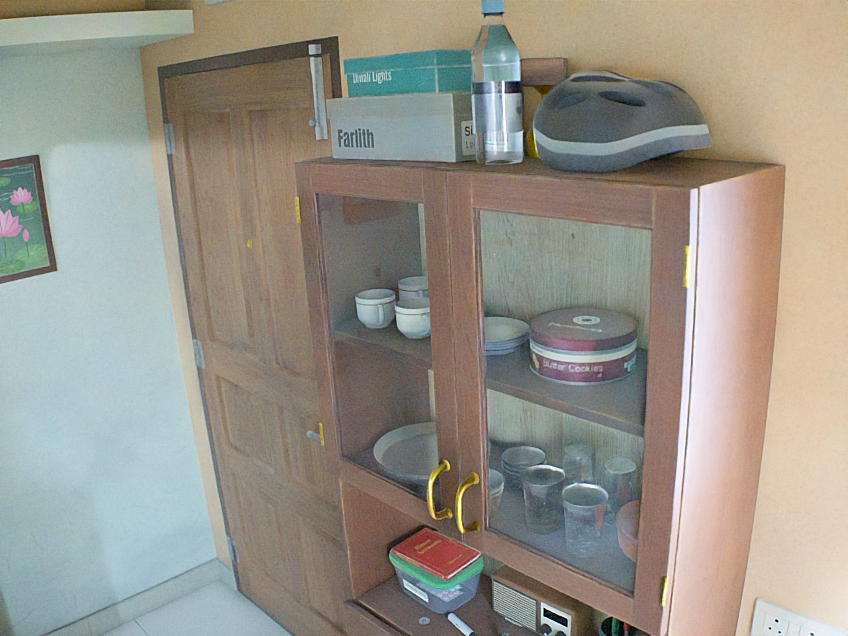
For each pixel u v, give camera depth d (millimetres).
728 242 938
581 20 1243
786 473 1166
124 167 2512
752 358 1065
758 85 1055
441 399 1257
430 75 1195
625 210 919
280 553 2598
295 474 2362
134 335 2646
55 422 2481
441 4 1458
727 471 1076
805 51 990
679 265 883
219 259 2383
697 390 946
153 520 2812
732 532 1147
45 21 1859
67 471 2537
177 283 2648
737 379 1037
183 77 2281
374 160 1319
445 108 1192
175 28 2129
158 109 2453
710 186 877
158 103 2444
